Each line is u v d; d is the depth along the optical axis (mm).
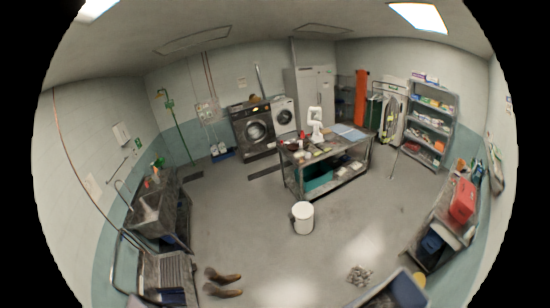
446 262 484
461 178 687
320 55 3955
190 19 1031
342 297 1048
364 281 1101
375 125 3665
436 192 1693
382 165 2714
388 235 1511
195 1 709
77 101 509
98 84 888
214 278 1153
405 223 1544
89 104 759
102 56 556
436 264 711
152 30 839
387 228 1603
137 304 338
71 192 390
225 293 1152
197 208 2546
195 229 2136
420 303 326
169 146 3497
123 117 1635
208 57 2944
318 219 2048
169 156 3493
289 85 3751
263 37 2892
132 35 672
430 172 2125
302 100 3655
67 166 386
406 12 711
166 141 3406
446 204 745
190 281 1259
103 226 730
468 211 429
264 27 2102
